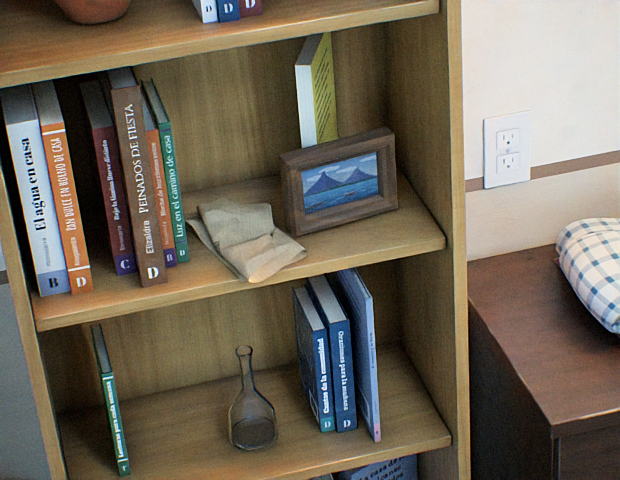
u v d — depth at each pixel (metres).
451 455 2.037
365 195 1.894
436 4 1.676
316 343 1.954
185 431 2.055
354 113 1.997
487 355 2.117
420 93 1.833
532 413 1.962
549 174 2.146
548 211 2.179
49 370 2.072
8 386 2.080
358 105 1.992
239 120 1.956
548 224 2.191
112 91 1.648
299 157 1.816
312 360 1.986
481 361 2.153
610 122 2.130
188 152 1.959
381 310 2.175
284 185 1.838
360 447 2.000
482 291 2.098
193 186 1.987
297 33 1.647
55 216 1.736
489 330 2.018
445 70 1.710
